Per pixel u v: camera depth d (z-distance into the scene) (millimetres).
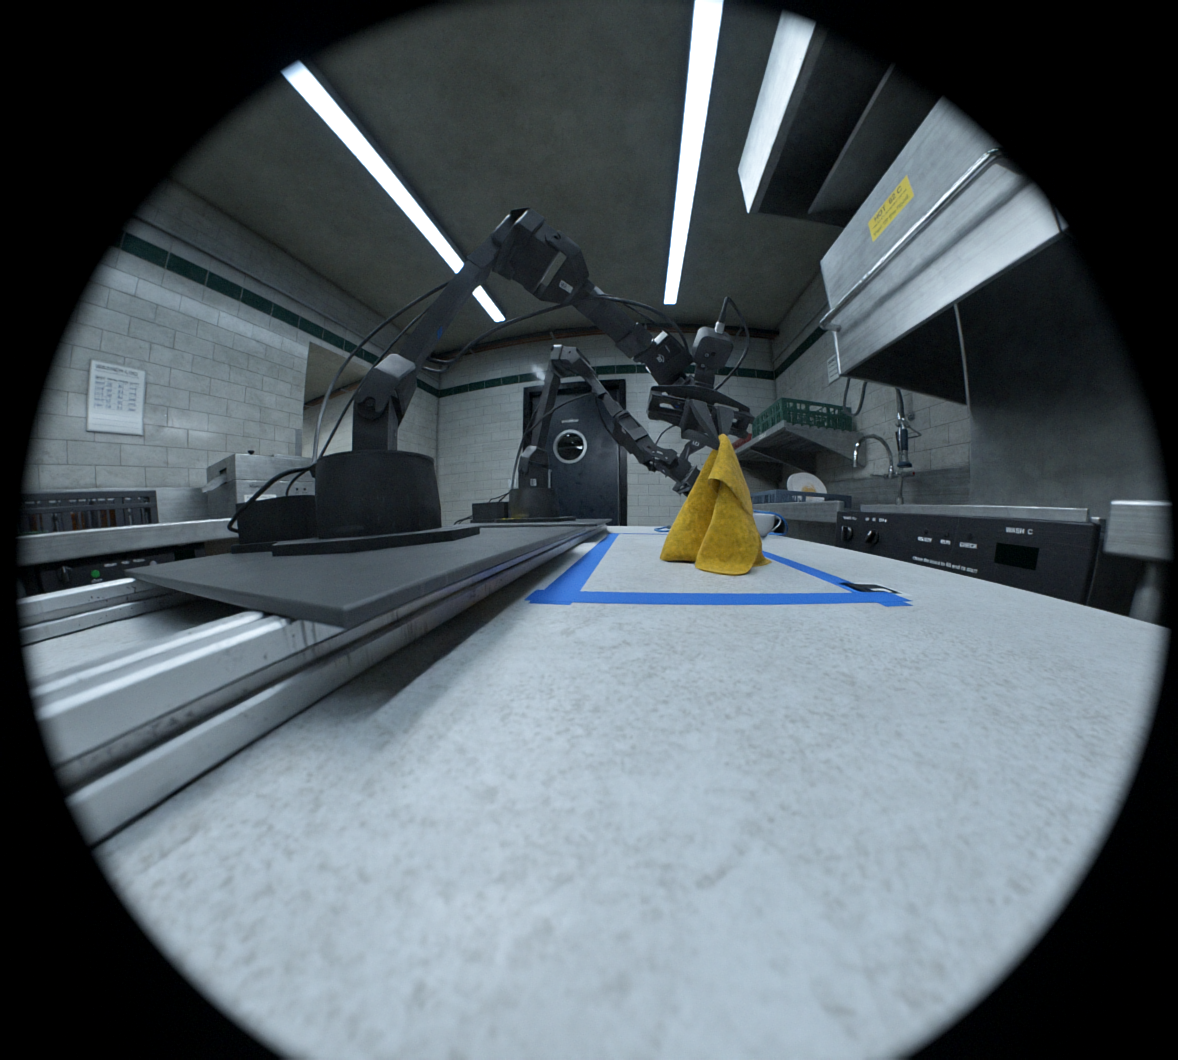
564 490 2935
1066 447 313
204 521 598
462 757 62
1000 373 459
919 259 312
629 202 1082
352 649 89
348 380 2774
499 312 2033
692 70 379
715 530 284
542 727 75
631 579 257
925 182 213
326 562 132
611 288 1878
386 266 1327
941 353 596
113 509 361
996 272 183
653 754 65
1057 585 185
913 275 342
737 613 164
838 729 63
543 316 2241
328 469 196
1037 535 215
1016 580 250
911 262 333
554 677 102
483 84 437
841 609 158
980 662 74
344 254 1114
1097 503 252
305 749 53
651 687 95
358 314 1608
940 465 840
